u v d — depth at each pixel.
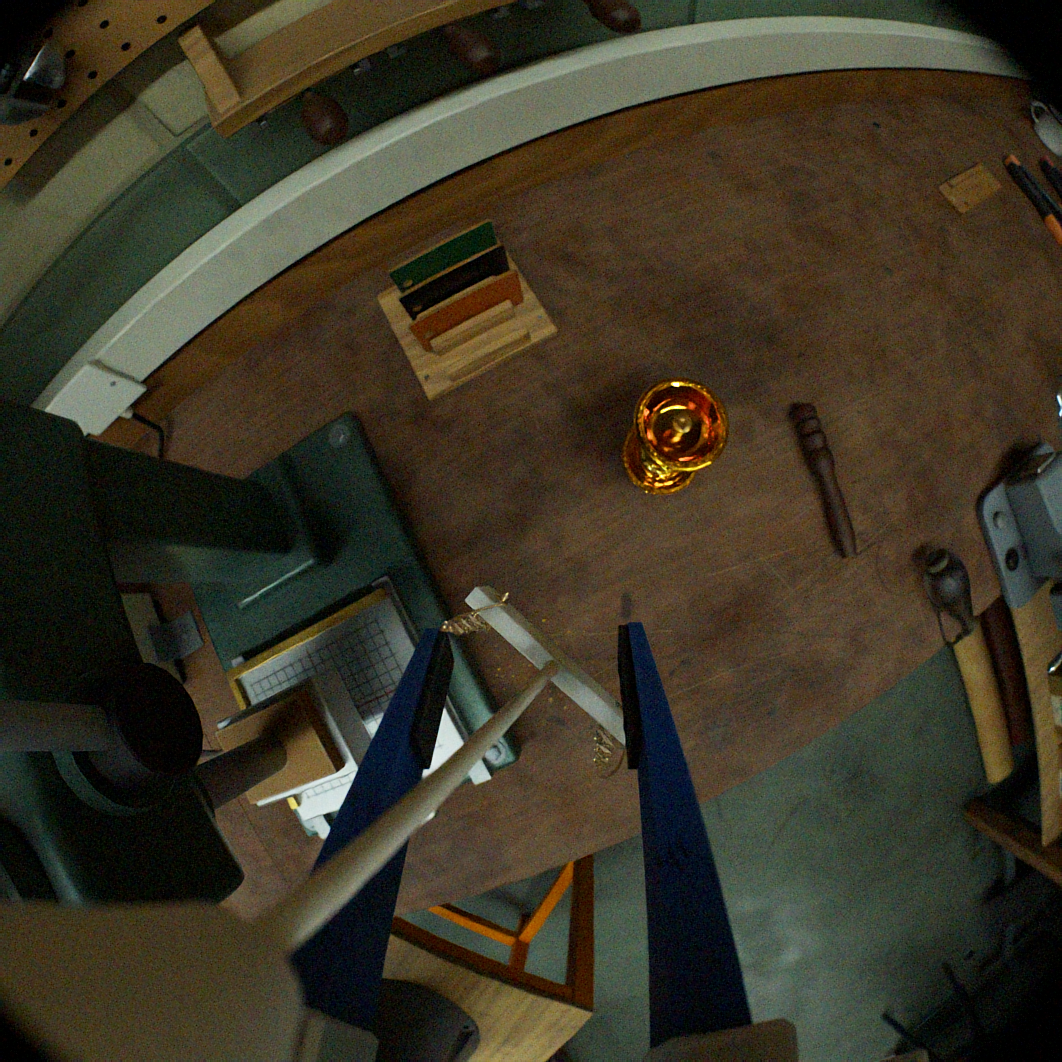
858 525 0.406
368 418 0.470
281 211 0.334
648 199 0.447
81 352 0.352
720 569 0.422
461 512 0.453
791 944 1.148
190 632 0.481
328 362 0.480
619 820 0.420
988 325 0.388
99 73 0.139
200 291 0.364
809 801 1.186
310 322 0.486
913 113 0.405
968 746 1.112
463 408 0.459
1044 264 0.370
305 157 0.325
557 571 0.440
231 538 0.330
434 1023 0.540
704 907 0.056
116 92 0.172
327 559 0.423
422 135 0.326
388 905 0.072
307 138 0.307
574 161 0.441
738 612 0.418
